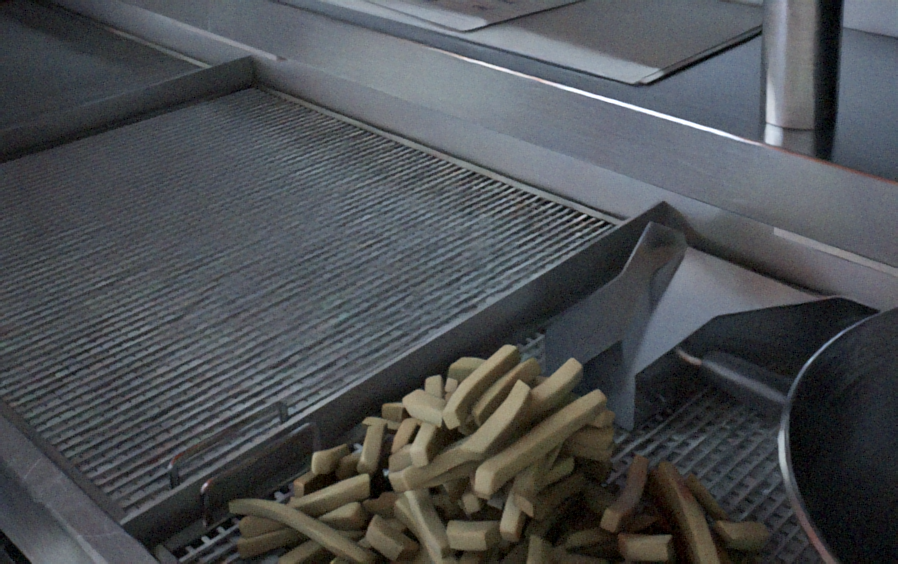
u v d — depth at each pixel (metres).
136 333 0.862
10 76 1.439
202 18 1.008
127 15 1.622
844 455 0.630
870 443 0.649
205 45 1.494
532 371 0.621
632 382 0.802
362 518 0.625
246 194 1.105
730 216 0.976
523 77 0.752
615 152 0.712
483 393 0.606
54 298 0.912
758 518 0.676
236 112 1.323
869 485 0.630
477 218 1.105
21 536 0.679
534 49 0.790
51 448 0.727
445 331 0.825
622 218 1.061
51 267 0.960
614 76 0.738
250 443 0.771
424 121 1.224
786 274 0.950
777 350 0.821
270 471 0.717
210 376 0.810
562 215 1.066
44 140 1.233
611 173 1.058
